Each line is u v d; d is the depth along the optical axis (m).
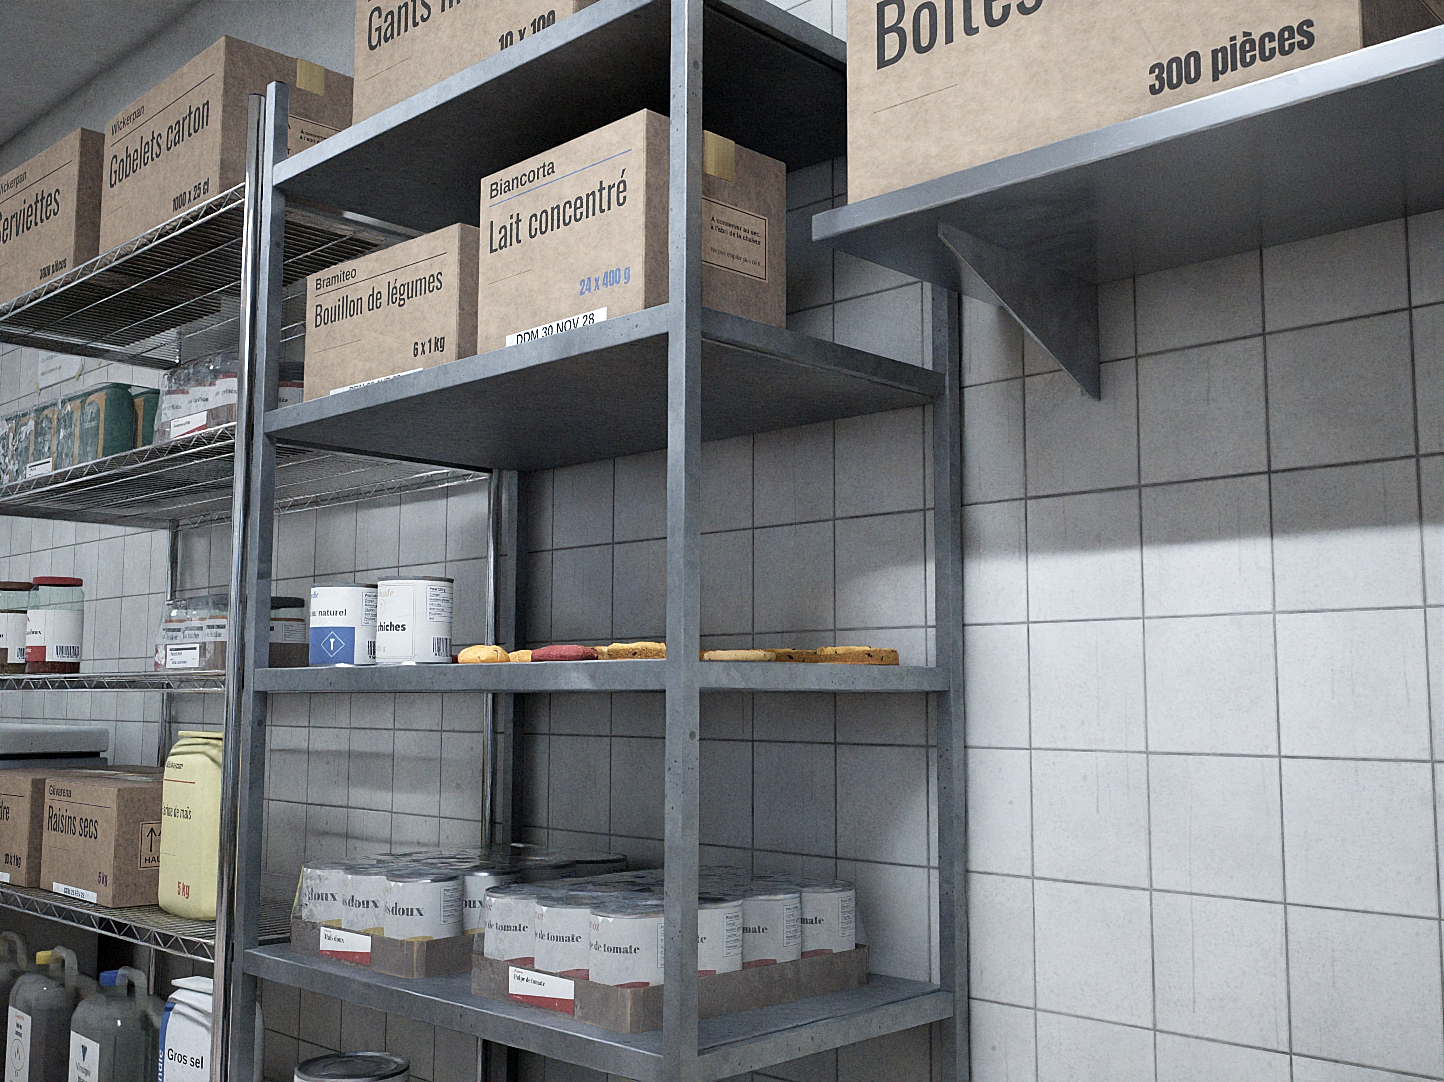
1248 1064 1.507
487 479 2.488
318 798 2.825
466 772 2.495
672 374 1.472
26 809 2.646
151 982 3.188
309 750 2.862
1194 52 1.277
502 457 2.265
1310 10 1.208
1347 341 1.494
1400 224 1.466
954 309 1.821
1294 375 1.531
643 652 1.618
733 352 1.572
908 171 1.485
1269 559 1.534
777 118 1.855
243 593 2.101
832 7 2.037
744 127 1.885
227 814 2.061
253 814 2.018
